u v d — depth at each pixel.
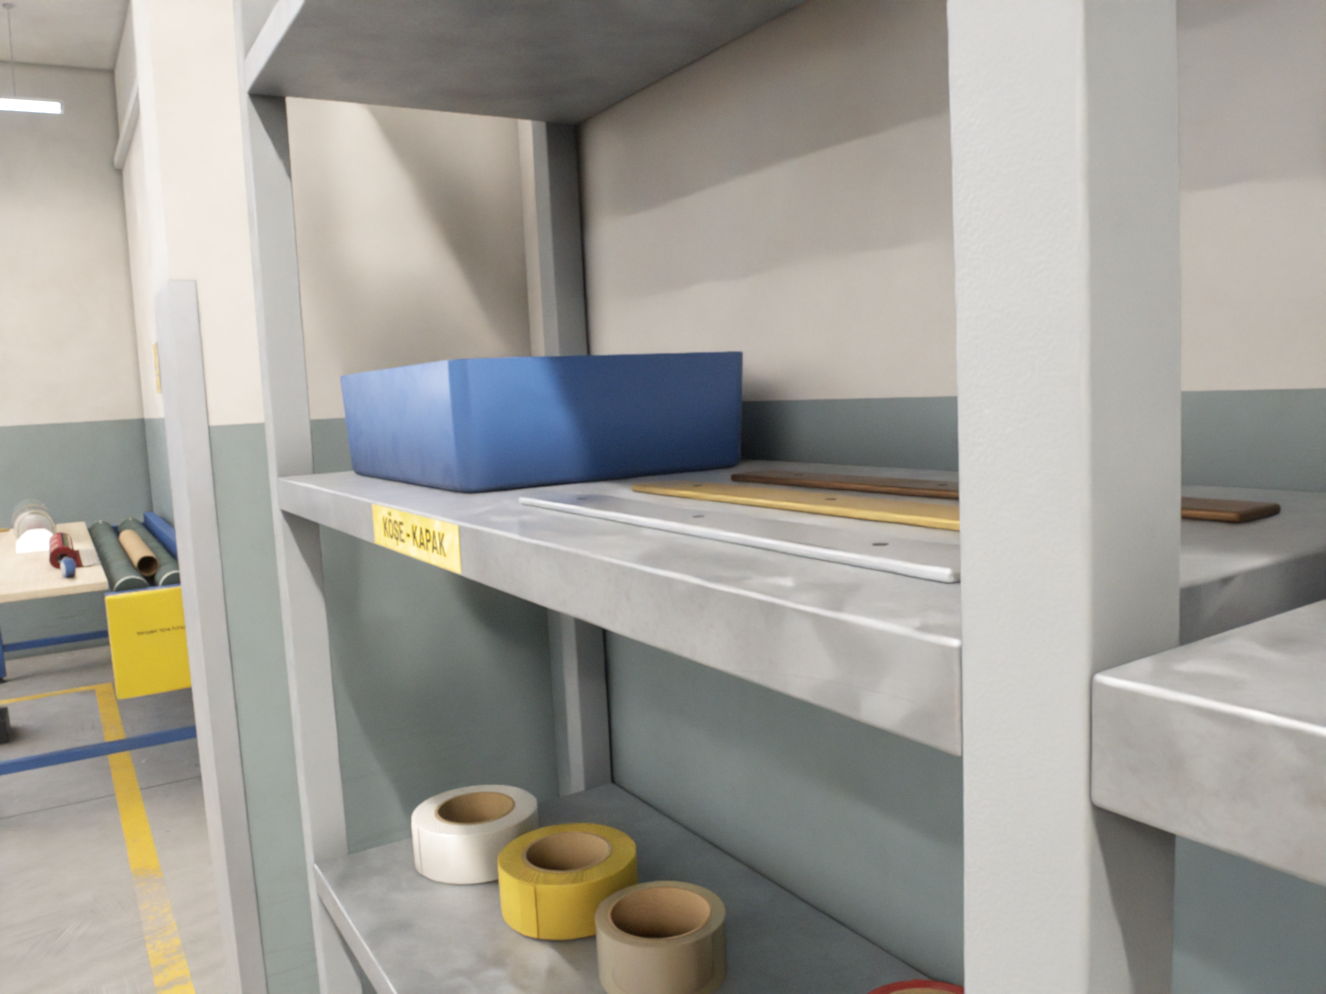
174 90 1.007
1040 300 0.214
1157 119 0.214
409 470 0.765
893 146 0.699
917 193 0.685
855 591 0.306
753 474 0.666
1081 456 0.209
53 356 5.746
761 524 0.427
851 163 0.736
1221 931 0.546
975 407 0.232
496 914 0.865
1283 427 0.495
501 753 1.247
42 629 5.801
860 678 0.274
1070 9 0.200
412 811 1.191
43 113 5.633
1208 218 0.516
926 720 0.254
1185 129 0.522
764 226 0.829
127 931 2.631
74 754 3.501
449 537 0.543
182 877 2.936
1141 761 0.203
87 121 5.754
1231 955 0.542
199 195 1.027
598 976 0.765
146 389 5.714
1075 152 0.203
